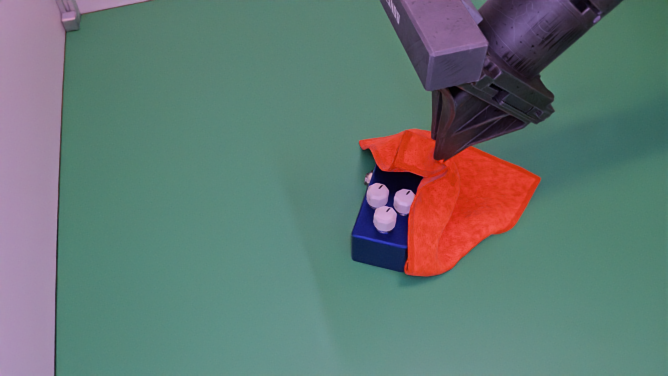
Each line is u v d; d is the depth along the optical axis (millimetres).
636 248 436
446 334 392
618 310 400
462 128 388
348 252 442
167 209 477
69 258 444
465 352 383
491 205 464
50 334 391
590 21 304
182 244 451
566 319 397
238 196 484
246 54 627
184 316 407
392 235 407
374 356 383
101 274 433
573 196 474
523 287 416
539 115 354
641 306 401
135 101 577
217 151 523
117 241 455
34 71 508
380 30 653
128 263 440
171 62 621
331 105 563
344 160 510
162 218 470
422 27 257
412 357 381
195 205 479
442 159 423
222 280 427
